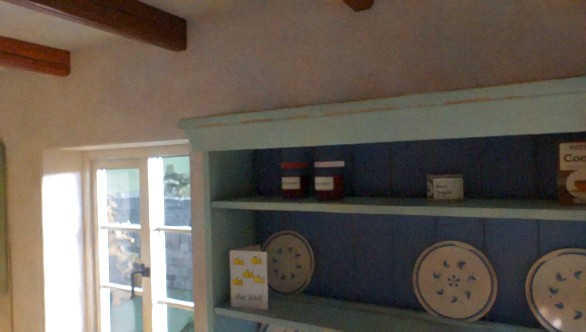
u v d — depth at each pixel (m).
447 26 1.004
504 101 0.717
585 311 0.844
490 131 0.759
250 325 1.248
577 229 0.870
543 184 0.899
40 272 1.895
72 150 2.010
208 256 1.111
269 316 1.027
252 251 1.090
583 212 0.701
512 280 0.932
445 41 1.007
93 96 1.685
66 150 1.984
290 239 1.212
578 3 0.875
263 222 1.264
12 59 1.559
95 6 1.124
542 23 0.907
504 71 0.945
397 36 1.065
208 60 1.380
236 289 1.105
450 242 0.990
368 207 0.890
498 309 0.947
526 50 0.923
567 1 0.884
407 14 1.051
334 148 1.143
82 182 2.051
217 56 1.360
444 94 0.763
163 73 1.485
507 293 0.937
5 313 2.029
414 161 1.035
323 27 1.168
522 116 0.724
